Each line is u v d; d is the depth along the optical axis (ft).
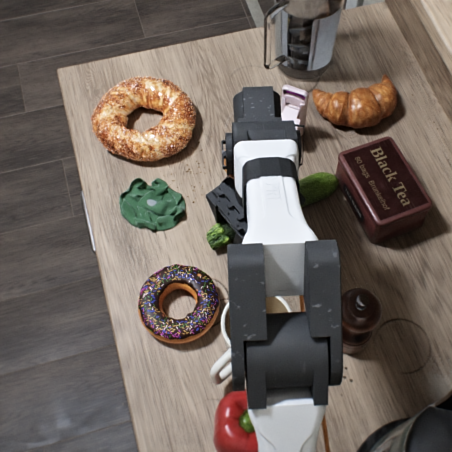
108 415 5.867
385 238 3.451
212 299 3.191
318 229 3.505
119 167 3.652
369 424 3.042
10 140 7.193
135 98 3.743
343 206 3.574
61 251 6.595
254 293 1.993
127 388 3.090
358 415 3.060
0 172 7.002
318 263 1.997
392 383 3.133
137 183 3.575
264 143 2.536
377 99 3.742
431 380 3.145
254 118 2.846
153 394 3.080
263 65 4.017
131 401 3.062
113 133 3.588
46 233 6.683
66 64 7.705
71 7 8.128
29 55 7.754
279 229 2.113
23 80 7.579
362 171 3.438
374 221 3.317
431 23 2.216
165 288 3.236
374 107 3.696
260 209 2.210
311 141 3.766
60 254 6.579
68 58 7.748
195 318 3.139
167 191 3.578
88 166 3.649
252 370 2.015
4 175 6.986
